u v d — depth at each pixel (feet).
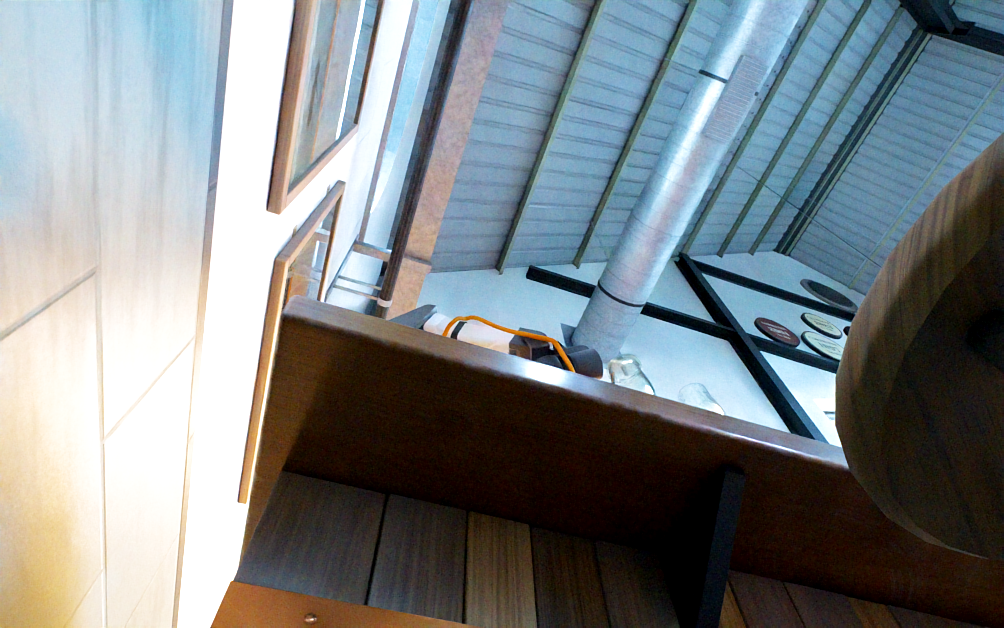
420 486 2.150
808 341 26.141
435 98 5.812
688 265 28.550
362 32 4.243
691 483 2.167
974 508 1.016
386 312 7.118
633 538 2.326
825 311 31.831
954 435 0.925
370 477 2.121
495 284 20.396
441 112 5.896
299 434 2.006
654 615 2.094
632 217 16.352
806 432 18.190
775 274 35.279
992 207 0.740
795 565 2.436
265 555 1.792
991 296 0.791
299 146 3.363
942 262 0.781
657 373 18.857
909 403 0.888
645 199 15.916
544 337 3.204
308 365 1.854
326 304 1.878
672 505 2.229
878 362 0.870
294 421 1.975
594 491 2.180
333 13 3.266
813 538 2.346
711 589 2.025
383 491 2.160
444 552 2.015
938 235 0.783
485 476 2.129
